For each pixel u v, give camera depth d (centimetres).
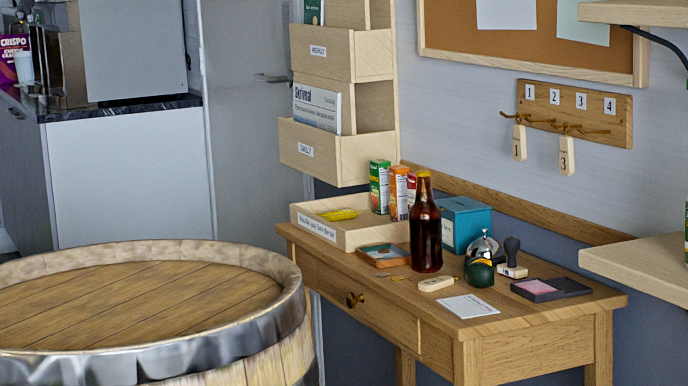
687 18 139.0
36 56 451.8
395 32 257.4
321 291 232.5
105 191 399.6
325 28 264.8
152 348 152.3
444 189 244.2
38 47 431.5
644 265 157.9
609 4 153.1
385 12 258.5
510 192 221.0
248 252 198.8
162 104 399.0
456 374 180.2
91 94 395.4
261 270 195.4
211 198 410.1
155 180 406.5
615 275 159.9
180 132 407.1
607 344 188.7
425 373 267.8
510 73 215.2
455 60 230.1
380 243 222.6
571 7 192.0
